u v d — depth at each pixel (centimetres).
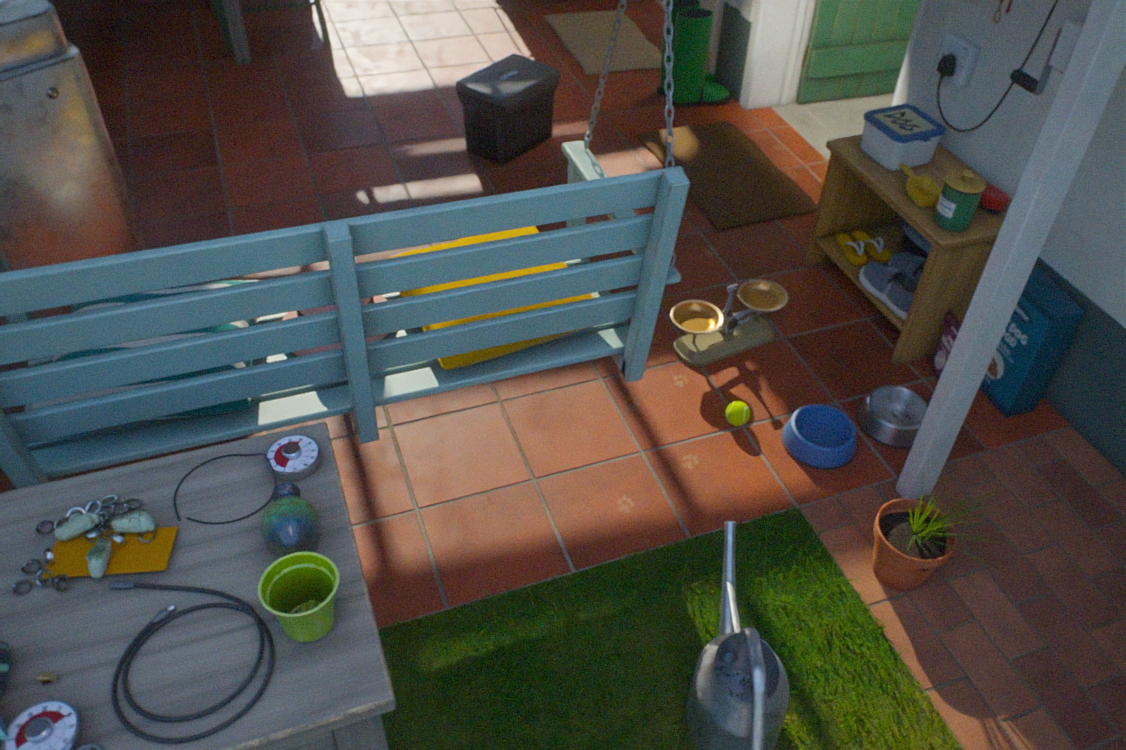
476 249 163.6
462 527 223.7
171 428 180.0
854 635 207.6
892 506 217.1
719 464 243.1
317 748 118.2
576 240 170.8
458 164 347.2
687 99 387.8
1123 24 153.8
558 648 201.3
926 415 220.7
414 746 183.8
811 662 200.3
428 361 198.1
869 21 381.4
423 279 164.5
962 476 244.7
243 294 152.4
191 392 166.1
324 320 163.8
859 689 195.3
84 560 122.9
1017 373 253.1
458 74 402.3
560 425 250.5
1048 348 244.8
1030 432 258.2
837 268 311.0
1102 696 199.7
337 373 176.1
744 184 346.1
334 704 111.1
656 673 198.2
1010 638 209.1
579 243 171.7
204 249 142.5
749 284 279.8
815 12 371.7
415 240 156.5
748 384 266.5
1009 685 200.5
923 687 199.1
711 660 179.3
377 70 400.9
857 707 194.9
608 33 441.5
